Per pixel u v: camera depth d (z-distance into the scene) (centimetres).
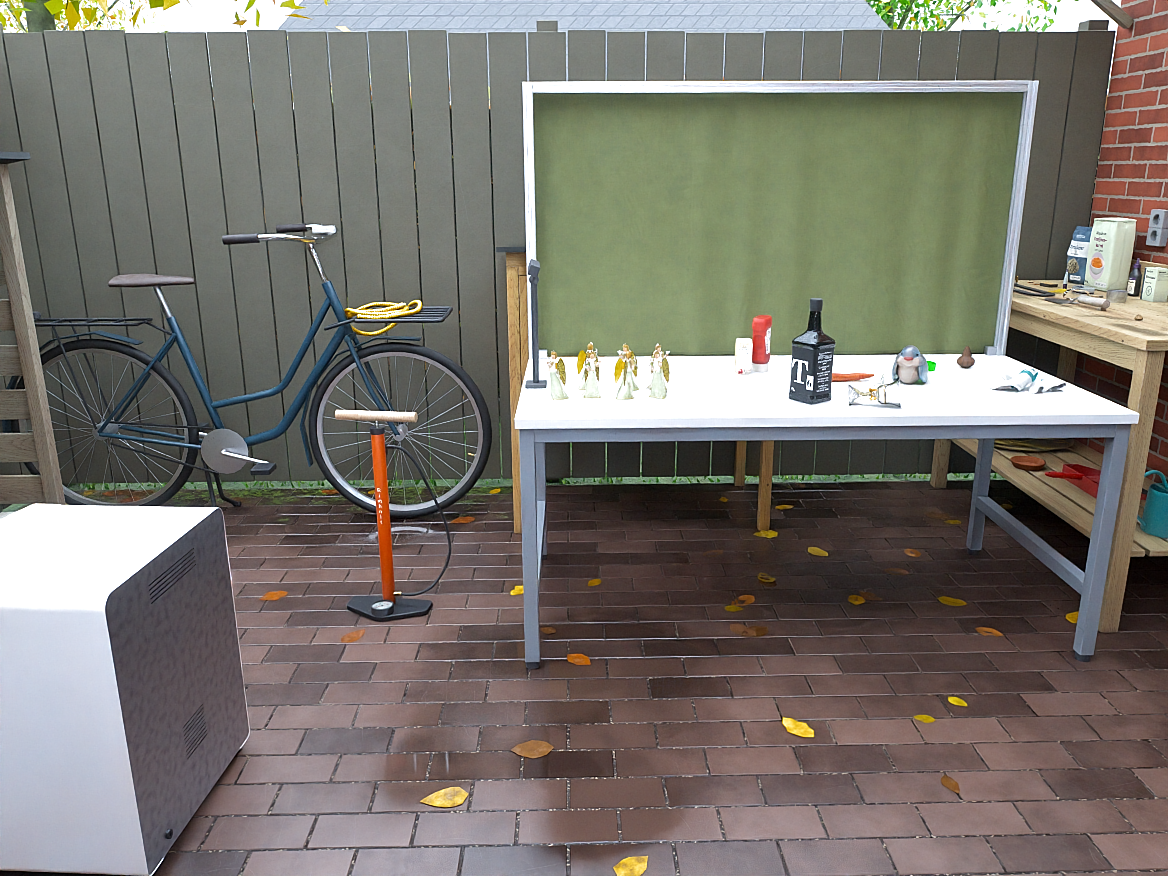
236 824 192.8
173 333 337.7
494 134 358.9
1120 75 351.9
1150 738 220.5
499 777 207.3
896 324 308.5
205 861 182.5
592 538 341.2
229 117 354.9
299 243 368.6
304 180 362.0
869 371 283.8
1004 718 228.7
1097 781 205.1
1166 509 274.4
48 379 381.3
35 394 314.6
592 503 376.9
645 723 227.5
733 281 303.4
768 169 293.4
